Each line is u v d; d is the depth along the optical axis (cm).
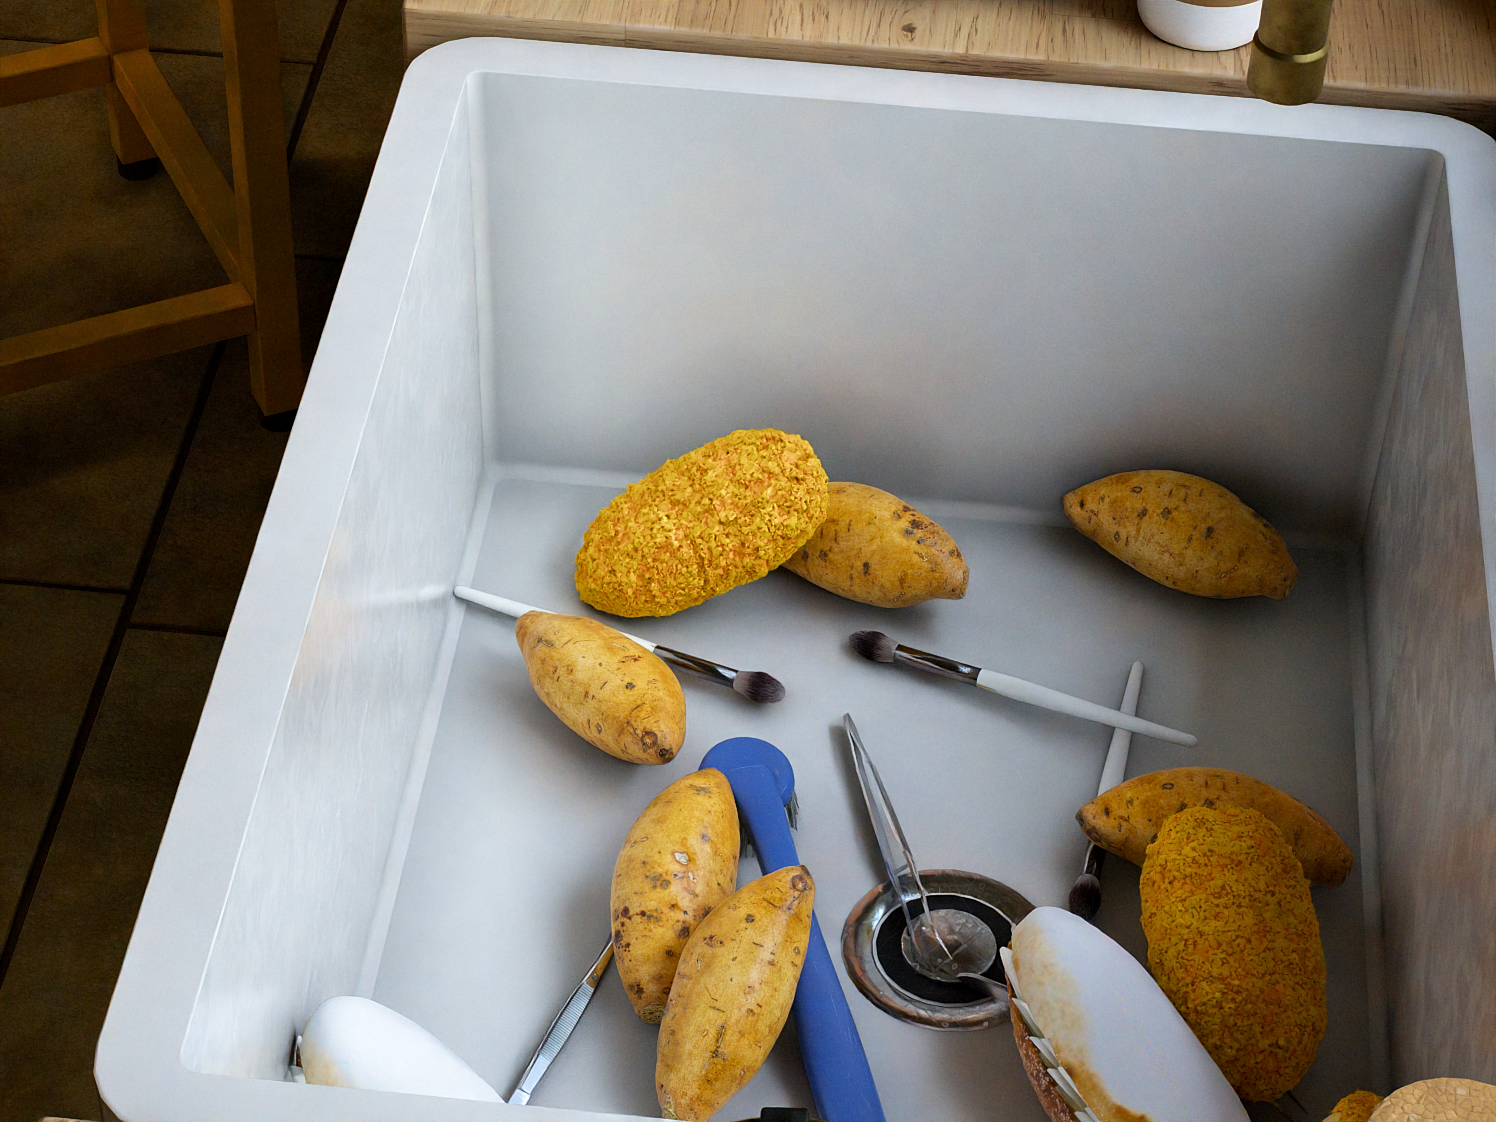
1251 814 140.5
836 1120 134.4
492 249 157.6
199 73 310.6
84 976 228.8
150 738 246.0
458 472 157.5
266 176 255.8
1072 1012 132.7
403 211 143.0
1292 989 136.1
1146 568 159.6
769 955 135.1
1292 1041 135.3
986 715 154.3
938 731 153.4
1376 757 151.0
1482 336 138.9
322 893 131.1
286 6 319.5
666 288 158.1
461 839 147.4
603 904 144.8
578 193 155.1
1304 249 153.2
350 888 137.2
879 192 153.4
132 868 236.3
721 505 155.1
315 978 131.0
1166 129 149.8
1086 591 160.8
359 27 317.3
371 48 314.7
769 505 154.6
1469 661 129.5
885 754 152.2
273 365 267.5
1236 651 158.0
